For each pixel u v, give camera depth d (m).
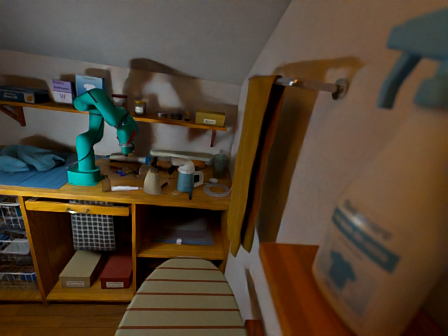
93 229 1.384
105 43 1.121
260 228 0.790
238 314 0.660
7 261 1.564
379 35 0.325
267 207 0.738
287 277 0.239
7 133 1.505
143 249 1.351
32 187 1.106
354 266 0.186
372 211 0.175
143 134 1.591
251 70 1.235
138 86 1.468
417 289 0.155
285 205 0.596
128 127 1.131
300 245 0.292
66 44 1.176
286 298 0.215
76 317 1.361
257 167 0.600
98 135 1.225
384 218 0.166
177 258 0.827
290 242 0.544
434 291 0.220
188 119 1.450
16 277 1.409
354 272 0.186
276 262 0.257
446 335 0.203
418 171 0.154
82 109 1.070
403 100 0.275
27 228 1.166
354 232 0.188
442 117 0.146
